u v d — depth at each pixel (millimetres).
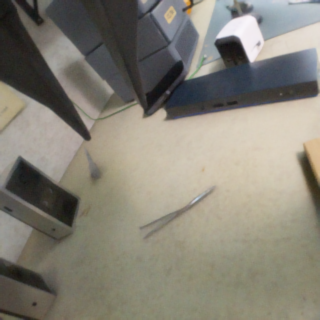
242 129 258
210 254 186
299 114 224
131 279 212
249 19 311
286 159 202
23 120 421
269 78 253
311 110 218
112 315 196
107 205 311
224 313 150
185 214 228
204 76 344
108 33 103
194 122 320
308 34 303
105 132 481
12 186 261
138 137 384
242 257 169
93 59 428
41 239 355
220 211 207
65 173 467
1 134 381
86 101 562
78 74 553
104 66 437
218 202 215
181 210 229
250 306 143
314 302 123
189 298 171
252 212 189
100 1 85
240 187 212
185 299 172
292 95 236
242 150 239
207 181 239
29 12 446
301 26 323
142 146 358
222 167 240
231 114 286
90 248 274
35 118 443
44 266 303
